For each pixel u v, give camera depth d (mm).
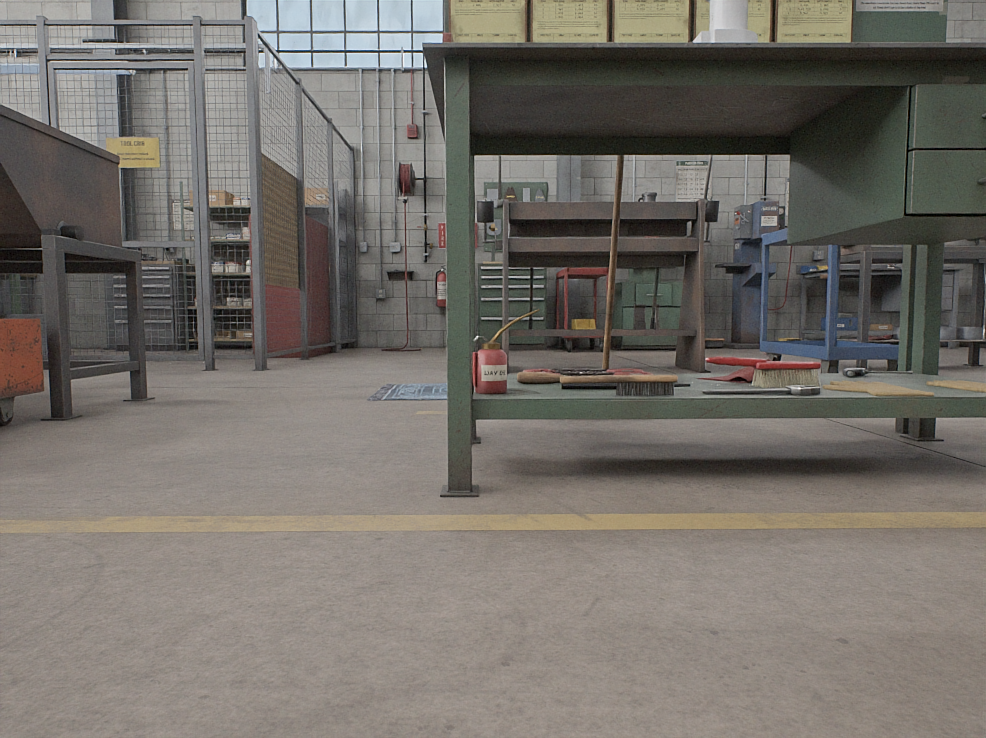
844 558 1000
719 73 1320
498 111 1644
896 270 7133
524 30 1905
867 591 880
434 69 1364
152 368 4776
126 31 7633
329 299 6797
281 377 4031
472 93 1511
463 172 1309
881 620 796
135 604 847
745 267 7430
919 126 1316
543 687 655
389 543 1072
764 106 1611
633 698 635
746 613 816
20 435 2068
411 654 719
